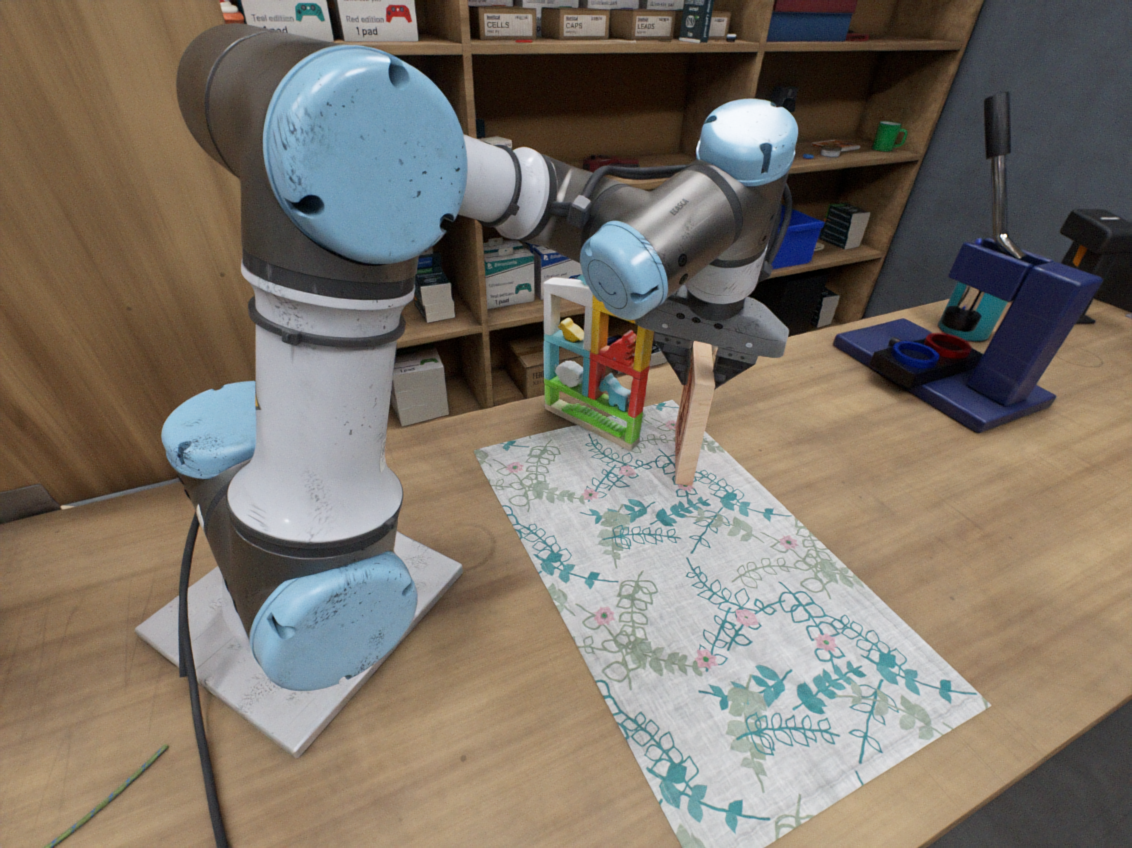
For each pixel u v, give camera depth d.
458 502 0.632
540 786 0.410
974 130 2.087
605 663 0.485
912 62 2.183
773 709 0.458
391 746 0.429
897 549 0.596
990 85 2.008
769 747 0.435
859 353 0.895
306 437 0.271
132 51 0.394
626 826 0.392
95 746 0.423
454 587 0.543
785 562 0.577
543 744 0.433
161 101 0.419
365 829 0.387
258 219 0.225
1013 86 1.947
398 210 0.223
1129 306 1.072
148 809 0.392
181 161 0.448
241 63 0.228
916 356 0.827
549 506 0.630
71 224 0.446
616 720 0.448
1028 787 1.265
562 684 0.471
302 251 0.226
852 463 0.704
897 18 2.194
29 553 0.561
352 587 0.302
